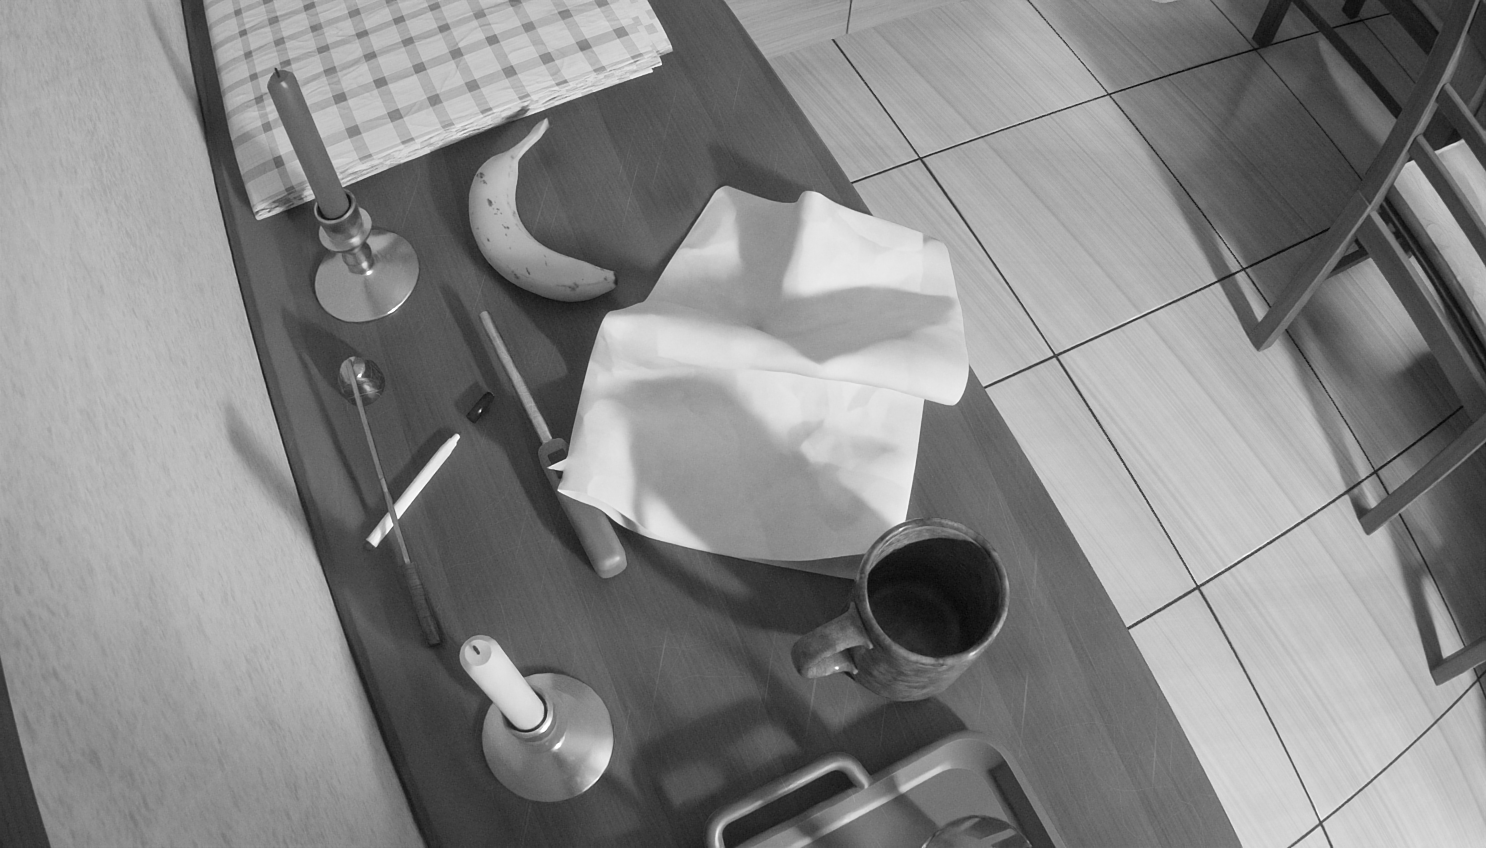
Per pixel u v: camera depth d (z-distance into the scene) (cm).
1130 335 175.5
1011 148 192.0
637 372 76.7
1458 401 170.5
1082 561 73.8
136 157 60.7
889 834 65.7
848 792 65.2
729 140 89.2
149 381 48.7
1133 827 65.8
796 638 71.7
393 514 72.7
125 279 50.2
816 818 64.9
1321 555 158.6
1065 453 166.4
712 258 83.7
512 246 80.9
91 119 51.7
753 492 75.8
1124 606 155.8
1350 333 176.3
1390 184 130.1
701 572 73.6
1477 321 124.7
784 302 80.3
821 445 76.6
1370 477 164.3
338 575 73.4
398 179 87.7
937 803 66.5
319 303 82.7
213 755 37.2
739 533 74.5
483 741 68.2
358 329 81.6
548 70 90.2
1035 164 190.5
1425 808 139.0
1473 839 135.1
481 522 75.1
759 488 75.9
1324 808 140.9
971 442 77.6
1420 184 133.5
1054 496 163.4
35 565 28.3
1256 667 151.2
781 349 72.4
